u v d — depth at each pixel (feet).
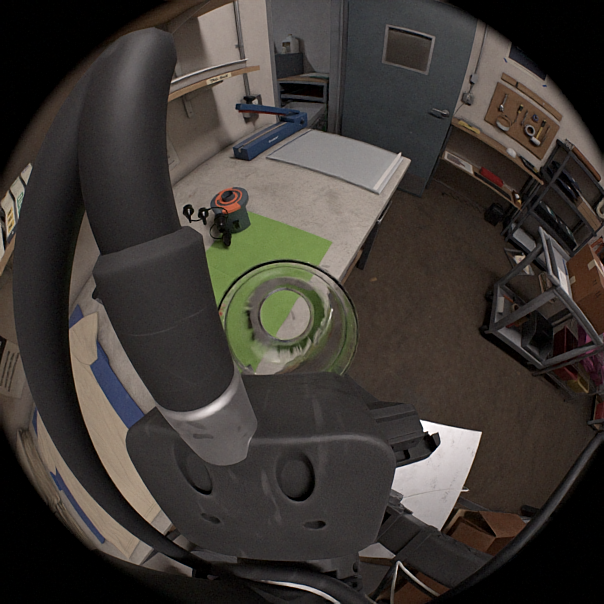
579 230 3.226
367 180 2.182
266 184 2.229
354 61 3.173
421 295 4.879
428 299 4.832
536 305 2.526
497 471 2.789
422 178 5.738
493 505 2.304
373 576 1.631
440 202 6.404
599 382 1.606
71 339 1.419
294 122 2.668
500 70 1.767
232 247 1.847
